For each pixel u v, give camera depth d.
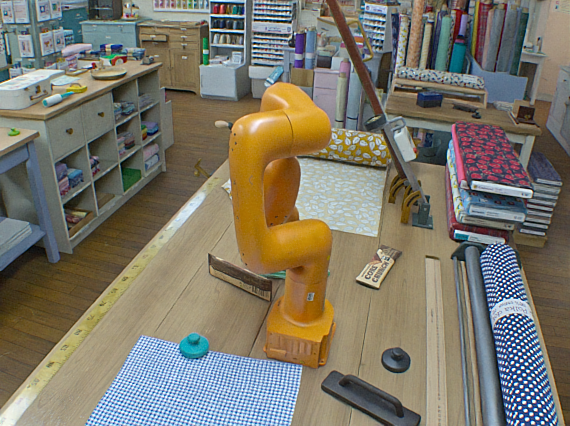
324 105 3.805
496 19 2.831
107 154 3.012
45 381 0.812
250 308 1.037
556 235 3.077
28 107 2.310
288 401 0.815
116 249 2.729
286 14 5.076
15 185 2.520
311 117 0.745
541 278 2.626
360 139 1.674
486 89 3.074
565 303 2.418
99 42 5.677
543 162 2.929
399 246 1.285
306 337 0.860
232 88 5.412
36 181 2.314
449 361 0.910
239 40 5.473
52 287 2.379
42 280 2.424
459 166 1.343
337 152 1.705
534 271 2.688
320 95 3.774
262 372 0.874
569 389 1.878
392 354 0.903
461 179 1.267
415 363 0.905
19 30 3.172
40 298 2.294
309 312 0.879
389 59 4.947
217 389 0.832
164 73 5.694
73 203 2.880
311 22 8.823
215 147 4.207
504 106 2.887
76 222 2.760
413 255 1.248
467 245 1.203
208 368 0.876
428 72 2.946
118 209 3.150
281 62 5.356
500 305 0.900
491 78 3.031
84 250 2.700
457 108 2.818
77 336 0.924
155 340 0.933
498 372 0.882
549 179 2.704
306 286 0.848
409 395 0.834
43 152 2.348
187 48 5.458
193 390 0.827
